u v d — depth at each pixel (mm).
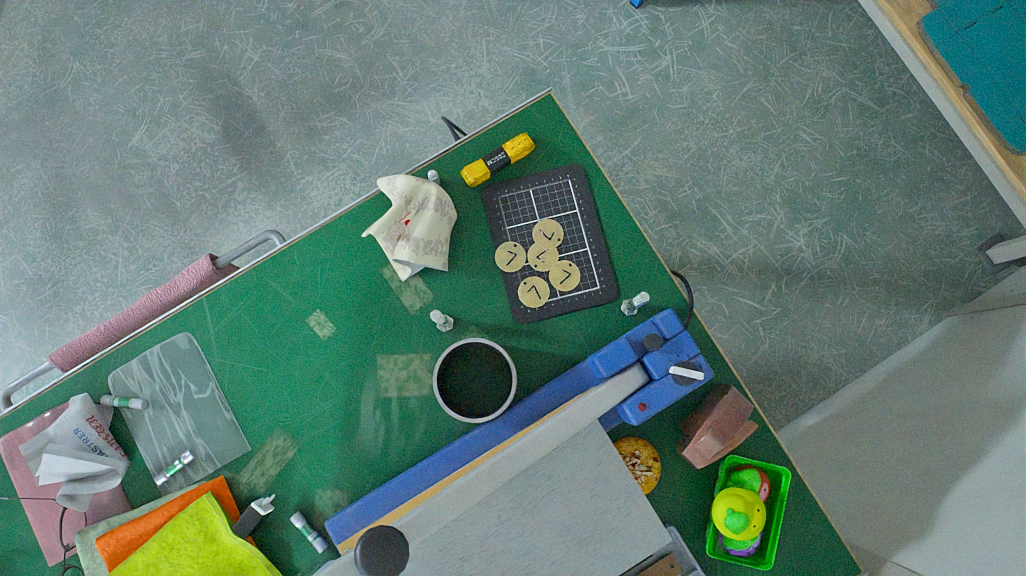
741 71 1652
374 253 794
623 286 786
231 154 1628
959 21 1432
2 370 1554
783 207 1600
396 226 780
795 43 1662
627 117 1635
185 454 745
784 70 1651
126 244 1597
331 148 1629
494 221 795
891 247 1584
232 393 771
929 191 1604
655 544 677
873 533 847
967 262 1577
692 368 640
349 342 778
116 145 1634
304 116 1641
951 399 1097
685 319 780
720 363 772
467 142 813
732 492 670
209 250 1593
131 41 1675
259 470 758
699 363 655
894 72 1649
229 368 775
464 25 1674
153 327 782
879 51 1658
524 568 675
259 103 1647
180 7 1688
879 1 1478
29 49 1674
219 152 1629
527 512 683
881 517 873
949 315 1552
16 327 1569
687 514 748
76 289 1581
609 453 691
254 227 1601
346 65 1660
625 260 791
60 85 1659
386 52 1665
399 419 765
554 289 783
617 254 792
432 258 753
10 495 755
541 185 802
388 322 782
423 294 786
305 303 785
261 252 1592
